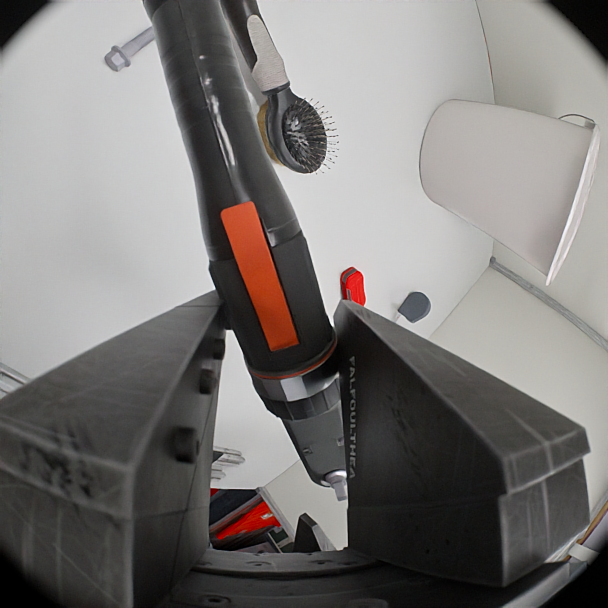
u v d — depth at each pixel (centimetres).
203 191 7.8
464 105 34.5
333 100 29.1
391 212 45.5
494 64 36.9
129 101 18.5
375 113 33.0
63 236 21.3
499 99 43.4
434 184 42.6
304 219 36.9
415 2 23.8
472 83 38.5
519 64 32.0
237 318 9.1
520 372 68.7
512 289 81.9
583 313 60.8
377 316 9.3
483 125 31.1
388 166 39.6
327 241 41.2
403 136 37.7
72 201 20.3
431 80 33.9
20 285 20.3
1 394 20.3
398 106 34.1
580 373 57.8
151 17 5.4
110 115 18.3
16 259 19.0
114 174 21.6
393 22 25.1
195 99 6.4
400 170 41.3
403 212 47.2
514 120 27.7
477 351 78.6
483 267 87.3
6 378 20.9
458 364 5.8
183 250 30.0
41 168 16.8
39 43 9.9
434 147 38.5
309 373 9.6
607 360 53.7
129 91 18.0
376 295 56.1
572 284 59.9
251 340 9.3
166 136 22.4
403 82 32.0
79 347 27.8
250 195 7.7
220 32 6.0
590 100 24.2
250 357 10.0
